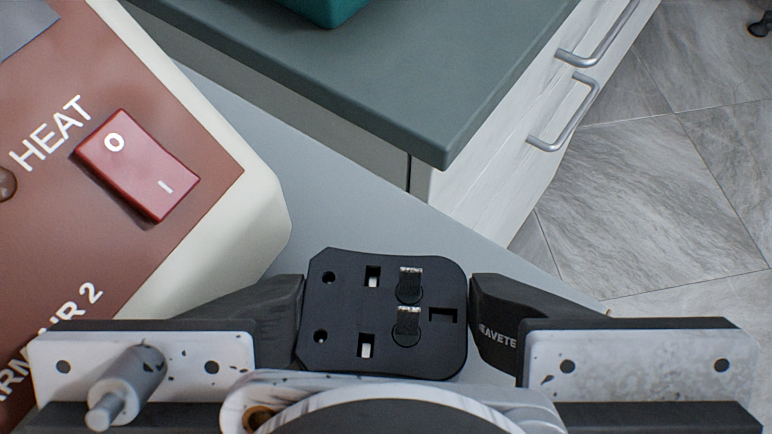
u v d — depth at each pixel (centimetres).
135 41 14.1
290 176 22.9
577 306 14.3
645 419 9.8
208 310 14.3
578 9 51.4
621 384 10.3
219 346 10.2
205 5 41.3
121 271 13.6
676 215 124.1
